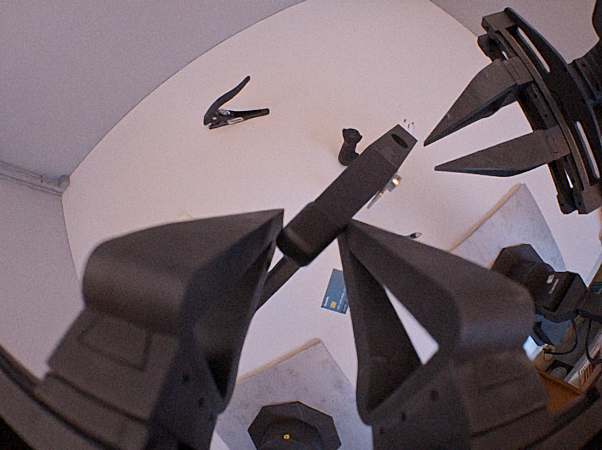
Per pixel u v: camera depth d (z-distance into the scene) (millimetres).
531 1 267
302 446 348
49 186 588
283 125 558
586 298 205
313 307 486
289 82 577
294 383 449
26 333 321
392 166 130
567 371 684
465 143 489
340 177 103
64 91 426
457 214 470
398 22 570
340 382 436
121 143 638
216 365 56
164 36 511
